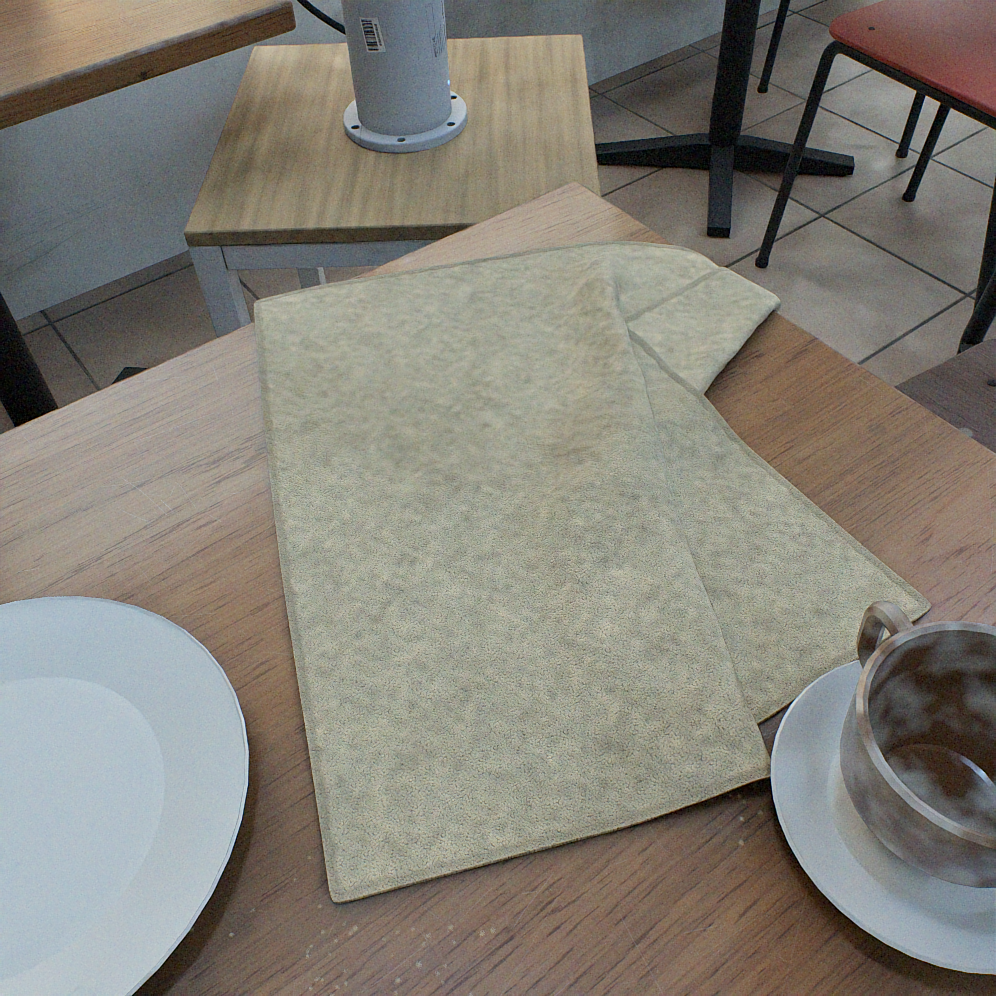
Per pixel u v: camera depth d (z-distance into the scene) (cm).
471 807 39.1
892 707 38.4
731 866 37.5
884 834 33.9
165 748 41.0
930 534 47.7
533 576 46.5
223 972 35.7
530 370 56.4
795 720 39.7
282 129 100.8
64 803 39.6
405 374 56.6
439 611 45.6
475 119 100.6
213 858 36.9
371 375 56.7
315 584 46.9
